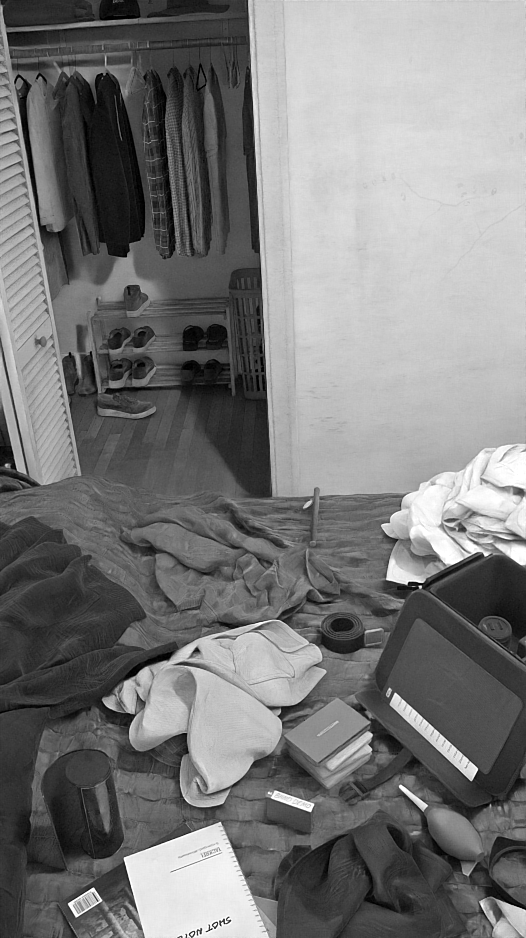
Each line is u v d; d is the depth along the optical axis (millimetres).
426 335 2607
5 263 2247
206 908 1099
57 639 1545
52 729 1435
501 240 2455
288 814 1228
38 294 2533
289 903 1063
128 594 1656
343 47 2217
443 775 1273
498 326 2585
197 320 4316
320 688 1501
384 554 1858
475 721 1281
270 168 2364
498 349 2621
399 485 2874
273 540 1856
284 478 2859
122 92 3790
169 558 1795
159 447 3725
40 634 1533
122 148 3588
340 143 2337
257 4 2161
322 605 1711
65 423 2764
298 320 2597
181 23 3626
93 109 3712
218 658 1405
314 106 2291
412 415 2743
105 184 3468
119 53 3710
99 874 1190
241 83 3756
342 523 1977
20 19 3278
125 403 3995
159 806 1291
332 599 1727
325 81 2260
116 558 1778
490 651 1274
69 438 2800
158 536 1819
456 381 2679
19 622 1502
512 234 2445
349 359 2654
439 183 2381
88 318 4015
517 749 1225
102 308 4150
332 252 2489
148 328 4240
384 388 2699
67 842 1240
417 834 1223
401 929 1052
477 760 1274
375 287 2537
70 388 4290
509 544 1633
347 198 2410
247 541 1801
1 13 2201
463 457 2813
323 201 2417
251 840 1229
